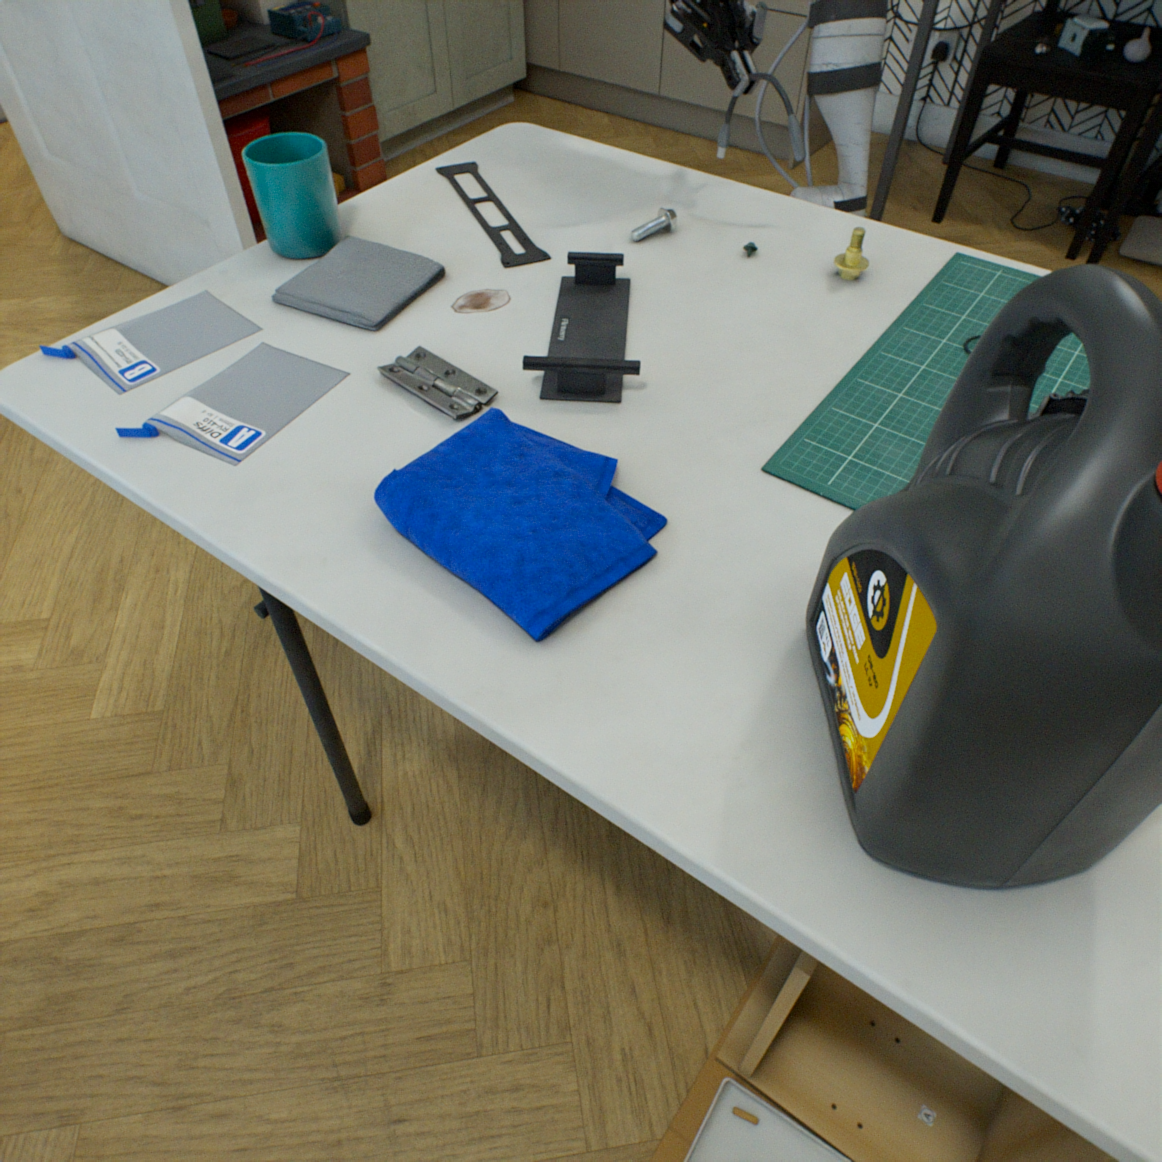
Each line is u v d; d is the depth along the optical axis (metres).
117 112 1.955
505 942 1.142
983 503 0.358
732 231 0.916
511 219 0.933
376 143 2.631
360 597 0.570
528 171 1.021
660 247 0.893
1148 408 0.299
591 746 0.492
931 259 0.873
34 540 1.657
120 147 2.031
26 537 1.662
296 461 0.664
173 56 1.698
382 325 0.791
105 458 0.668
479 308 0.813
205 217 1.998
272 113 2.696
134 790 1.296
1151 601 0.285
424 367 0.739
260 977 1.114
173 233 2.110
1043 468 0.327
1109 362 0.311
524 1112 1.011
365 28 2.497
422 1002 1.093
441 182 1.002
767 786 0.475
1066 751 0.332
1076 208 2.466
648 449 0.672
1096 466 0.299
